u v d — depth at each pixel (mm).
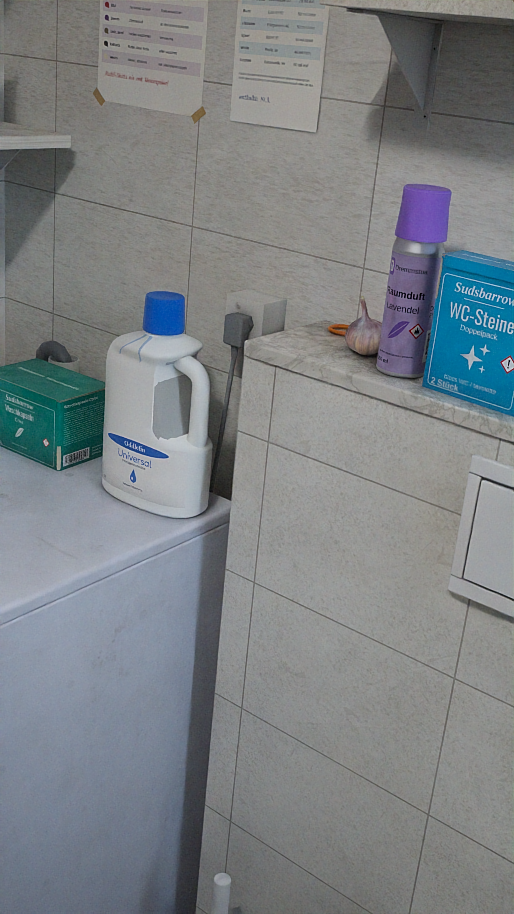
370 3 1019
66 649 1257
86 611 1265
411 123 1243
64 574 1233
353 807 1348
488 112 1179
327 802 1376
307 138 1340
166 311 1326
